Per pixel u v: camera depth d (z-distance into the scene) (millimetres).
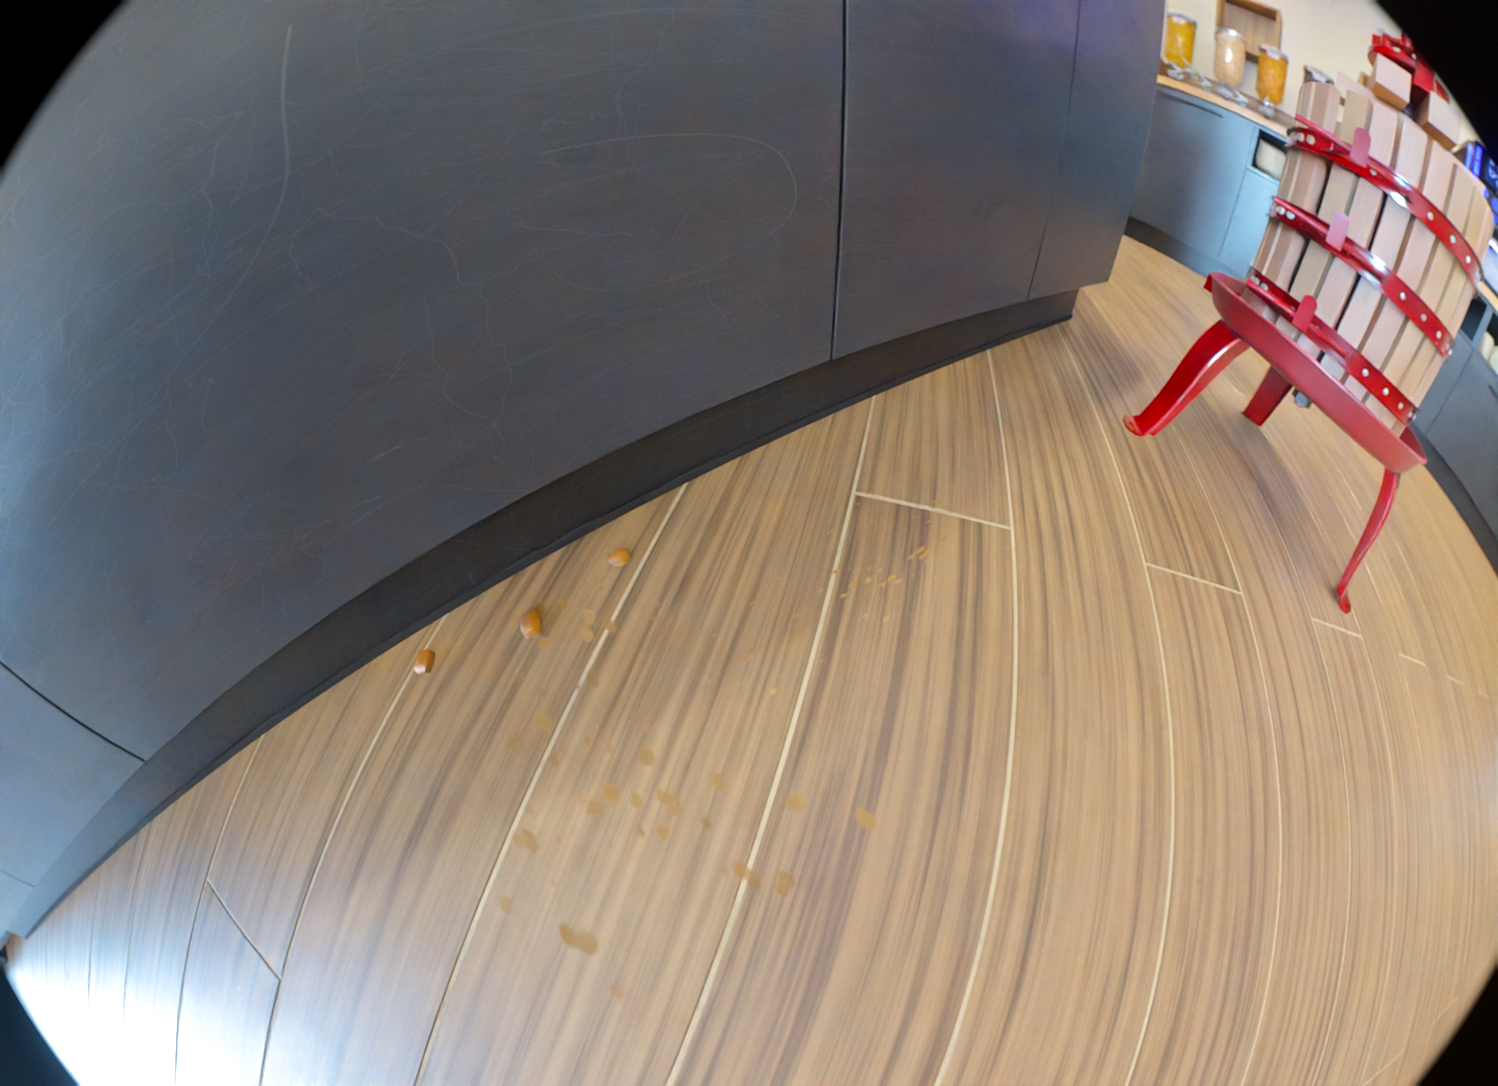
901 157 259
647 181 197
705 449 436
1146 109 317
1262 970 129
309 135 83
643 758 295
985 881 234
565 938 222
